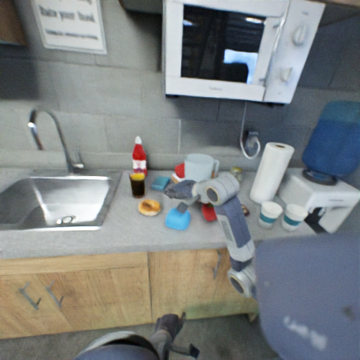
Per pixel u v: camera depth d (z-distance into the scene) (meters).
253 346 1.149
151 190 0.924
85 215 0.976
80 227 0.662
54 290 0.776
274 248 0.100
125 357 0.184
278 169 0.785
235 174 0.978
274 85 0.609
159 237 0.656
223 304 1.058
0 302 0.778
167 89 0.578
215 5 0.480
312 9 0.509
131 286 0.831
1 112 0.861
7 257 0.578
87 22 0.719
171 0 0.465
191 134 1.032
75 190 1.006
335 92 0.997
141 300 0.915
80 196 1.029
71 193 1.013
